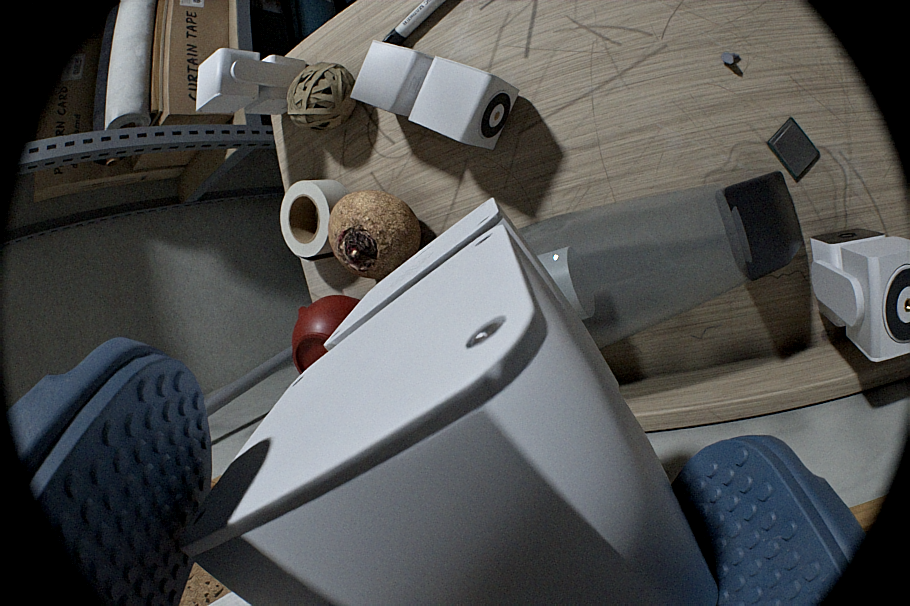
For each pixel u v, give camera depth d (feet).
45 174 1.692
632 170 1.000
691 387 0.941
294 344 1.264
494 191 1.201
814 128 0.701
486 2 1.042
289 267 4.258
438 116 0.993
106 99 1.696
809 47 0.622
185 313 3.146
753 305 0.915
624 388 1.087
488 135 1.044
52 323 1.986
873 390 0.586
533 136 1.104
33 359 1.780
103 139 1.463
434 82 0.973
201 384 3.174
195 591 0.572
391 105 1.048
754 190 0.672
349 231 1.204
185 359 3.079
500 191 1.192
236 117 2.412
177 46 1.933
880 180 0.614
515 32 1.035
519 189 1.164
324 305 1.303
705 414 0.831
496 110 0.998
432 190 1.296
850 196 0.689
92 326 2.328
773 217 0.672
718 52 0.782
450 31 1.124
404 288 0.333
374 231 1.182
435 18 1.133
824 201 0.741
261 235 3.988
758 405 0.761
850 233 0.664
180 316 3.098
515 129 1.122
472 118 0.958
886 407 0.504
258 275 3.903
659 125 0.930
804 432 0.625
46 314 1.940
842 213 0.716
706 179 0.907
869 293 0.456
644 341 1.092
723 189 0.706
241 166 3.822
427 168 1.286
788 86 0.706
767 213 0.673
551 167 1.104
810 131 0.711
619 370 1.146
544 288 0.201
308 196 1.382
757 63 0.733
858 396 0.608
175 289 3.084
